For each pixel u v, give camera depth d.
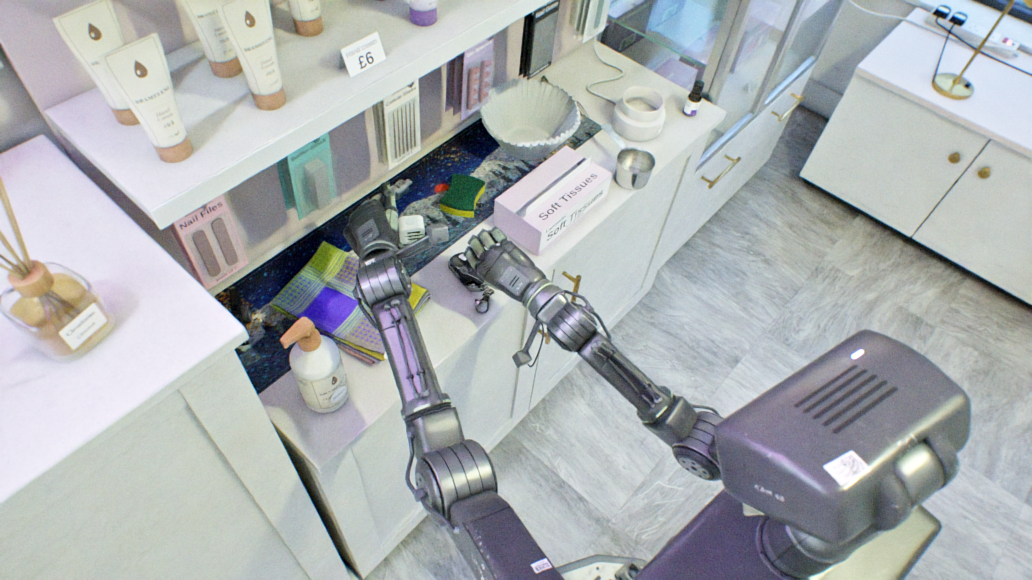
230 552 1.050
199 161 0.780
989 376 2.154
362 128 1.268
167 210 0.748
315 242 1.285
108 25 0.736
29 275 0.609
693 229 2.259
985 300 2.337
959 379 2.141
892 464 0.470
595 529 1.798
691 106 1.545
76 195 0.792
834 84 2.779
